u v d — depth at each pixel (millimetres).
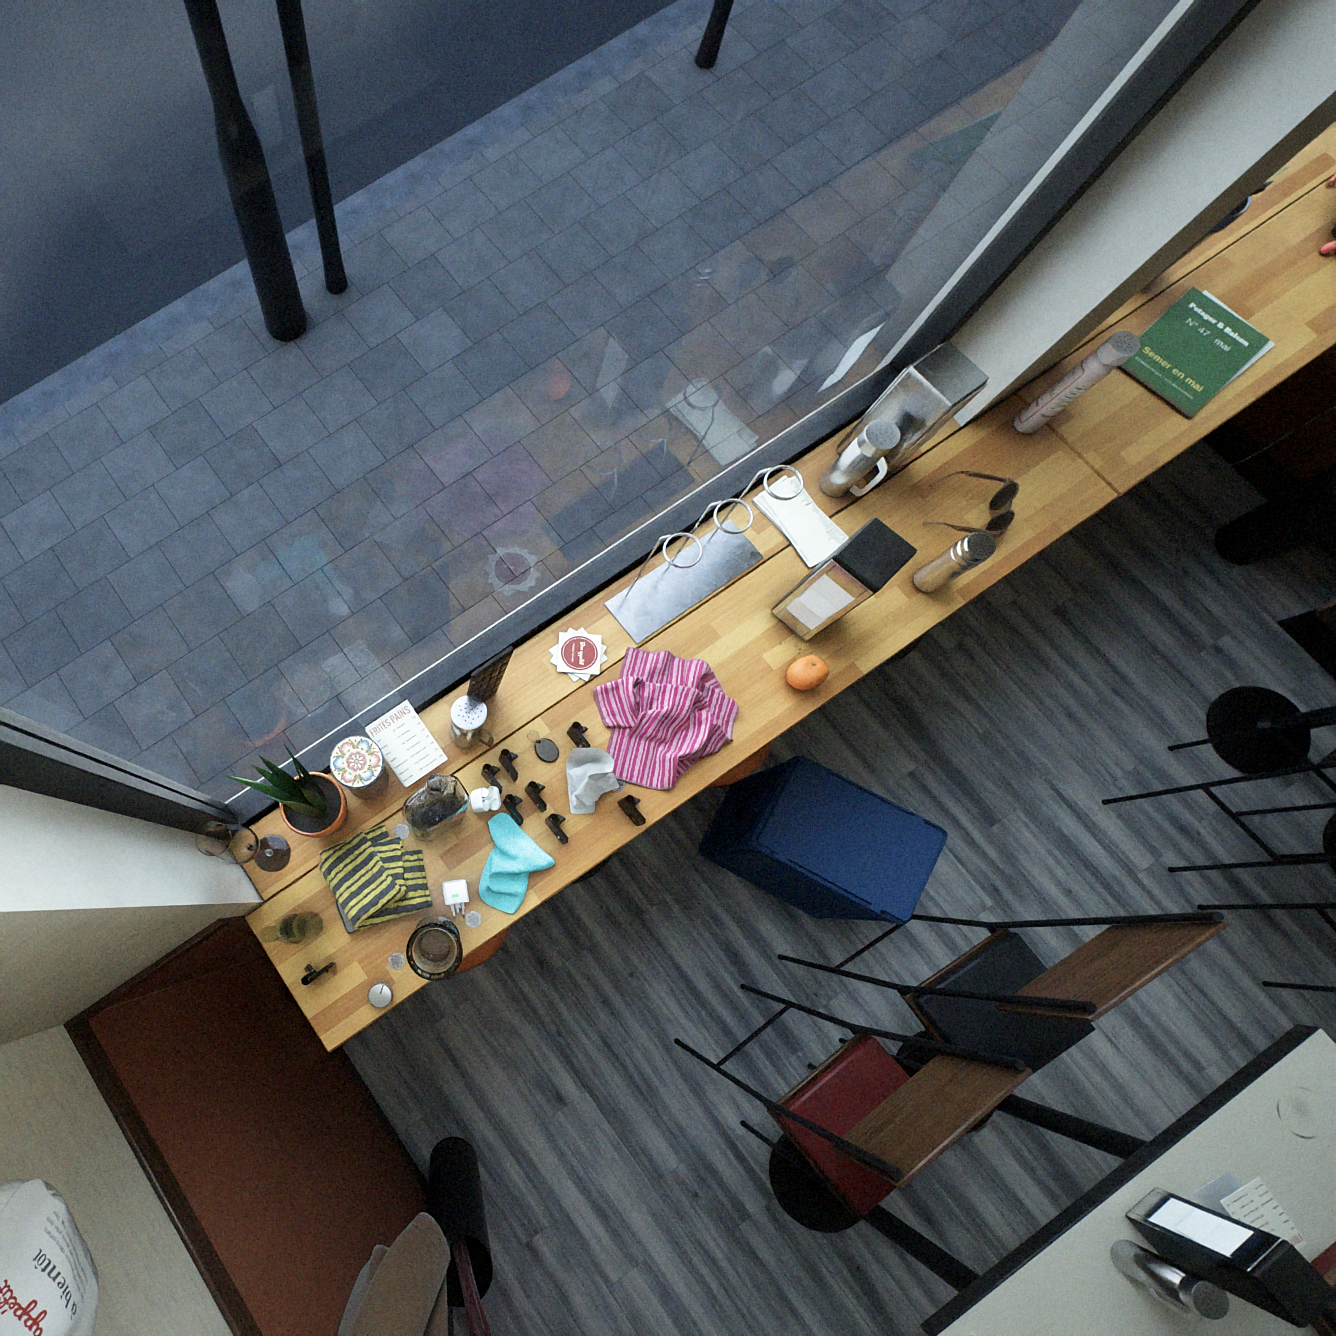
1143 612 1837
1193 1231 841
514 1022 1707
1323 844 1702
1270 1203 879
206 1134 875
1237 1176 919
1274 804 1729
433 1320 744
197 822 736
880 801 1455
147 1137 746
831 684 869
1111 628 1832
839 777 1463
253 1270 783
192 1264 696
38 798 465
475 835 852
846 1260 1578
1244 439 1850
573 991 1715
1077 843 1731
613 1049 1686
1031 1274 907
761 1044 1673
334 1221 1055
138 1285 612
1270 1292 764
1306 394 1710
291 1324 785
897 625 880
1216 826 1725
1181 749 1764
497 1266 1606
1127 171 665
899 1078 1211
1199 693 1790
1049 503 902
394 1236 1241
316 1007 821
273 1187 947
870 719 1813
